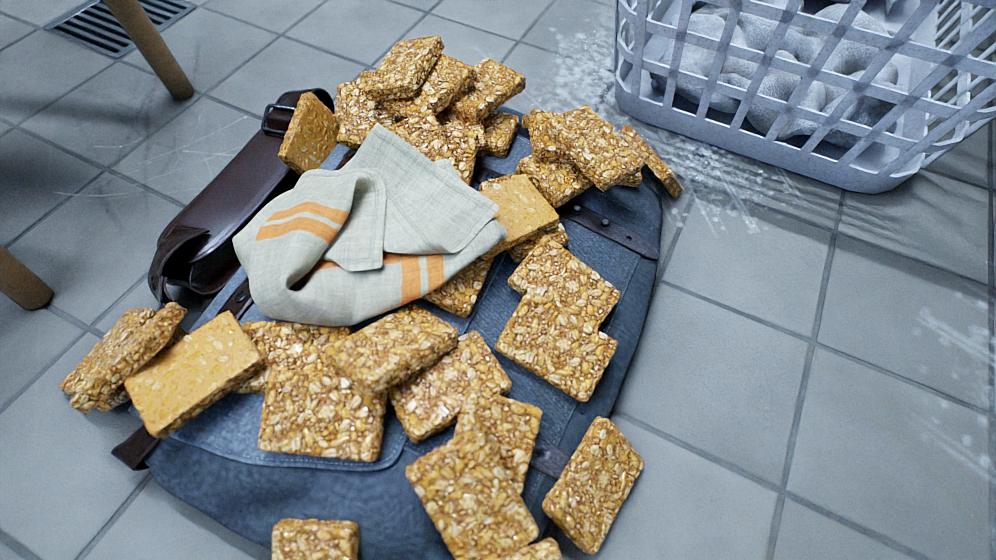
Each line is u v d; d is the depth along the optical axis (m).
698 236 0.566
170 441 0.393
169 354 0.389
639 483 0.425
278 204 0.467
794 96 0.539
